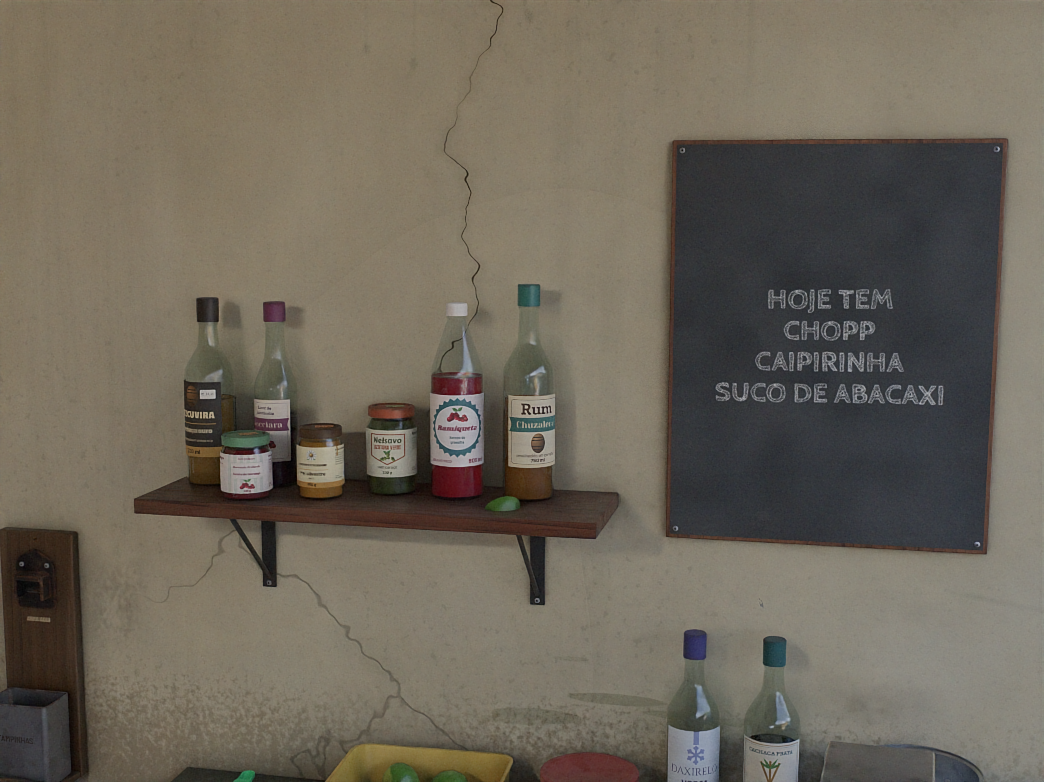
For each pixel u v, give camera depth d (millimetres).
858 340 1885
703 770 1923
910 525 1903
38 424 2190
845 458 1910
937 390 1871
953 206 1835
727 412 1937
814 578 1956
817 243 1880
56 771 2177
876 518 1912
